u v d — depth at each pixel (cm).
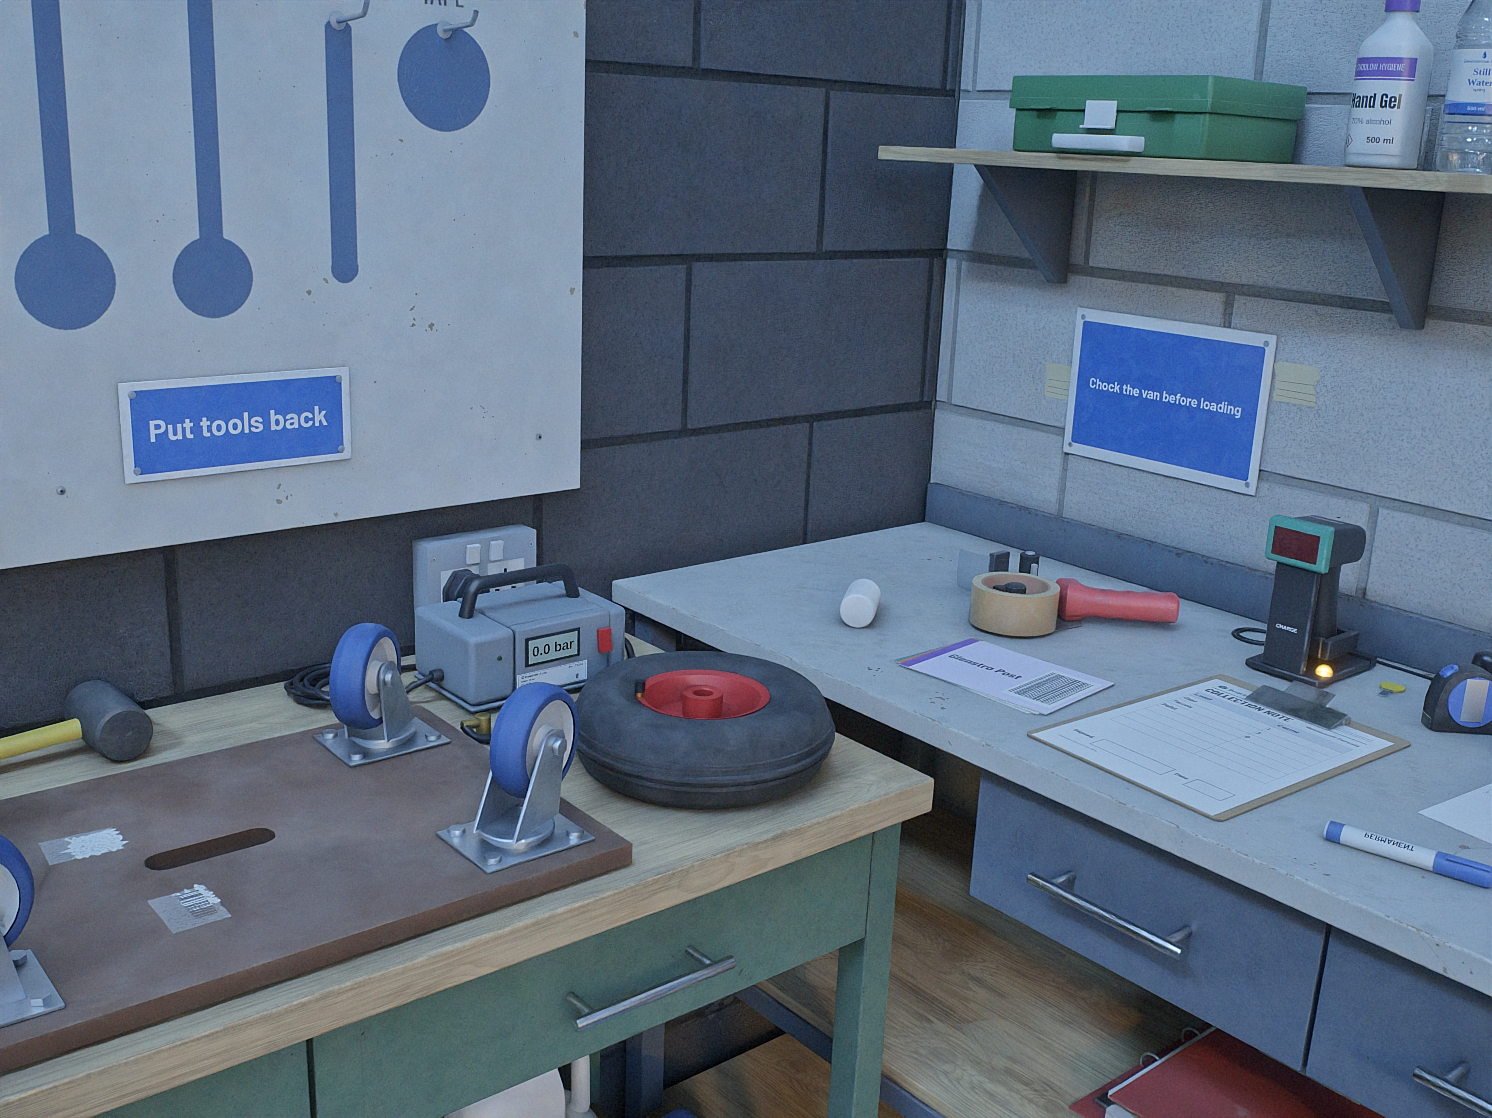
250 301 146.5
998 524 210.9
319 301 151.2
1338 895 113.3
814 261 198.3
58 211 132.9
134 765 138.7
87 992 98.5
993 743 139.9
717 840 129.0
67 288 135.0
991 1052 167.1
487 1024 118.3
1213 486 185.4
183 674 155.0
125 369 140.2
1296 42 168.0
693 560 197.0
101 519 142.1
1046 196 190.6
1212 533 186.5
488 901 114.7
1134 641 171.1
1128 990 180.6
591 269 175.7
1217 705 151.0
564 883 119.3
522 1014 120.4
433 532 170.2
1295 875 116.2
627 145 174.6
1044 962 186.3
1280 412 176.6
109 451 141.1
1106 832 133.9
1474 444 159.1
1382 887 114.7
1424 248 156.5
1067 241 195.5
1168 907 129.7
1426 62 146.6
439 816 126.4
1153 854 130.2
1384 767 137.8
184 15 135.9
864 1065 152.6
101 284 136.9
